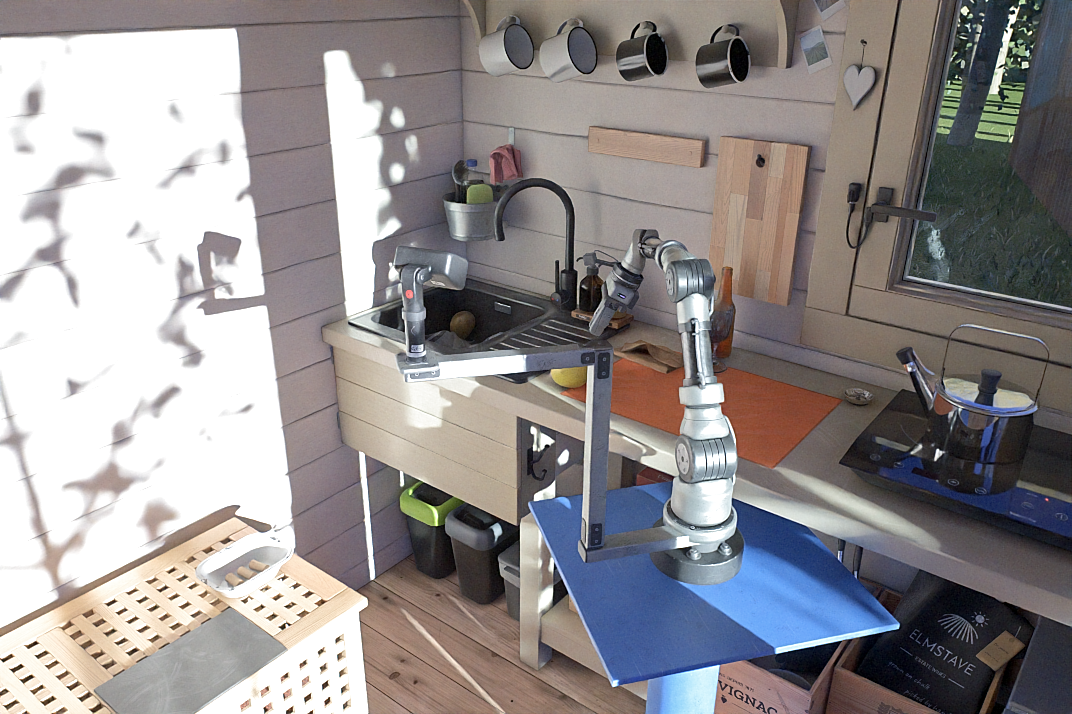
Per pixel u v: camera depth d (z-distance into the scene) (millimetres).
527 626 2331
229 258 2008
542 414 1862
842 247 1905
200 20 1804
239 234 2012
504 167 2388
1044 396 1744
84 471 1863
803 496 1544
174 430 2013
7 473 1734
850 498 1540
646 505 1747
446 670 2369
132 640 1762
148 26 1724
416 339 1236
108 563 1970
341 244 2263
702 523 1500
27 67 1571
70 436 1818
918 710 1769
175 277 1912
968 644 1919
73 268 1730
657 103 2094
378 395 2264
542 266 2492
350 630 1896
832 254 1924
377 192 2314
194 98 1841
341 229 2250
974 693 1856
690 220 2141
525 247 2509
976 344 1802
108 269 1787
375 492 2625
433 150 2438
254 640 1756
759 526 1683
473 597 2619
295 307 2198
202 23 1810
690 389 1471
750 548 1618
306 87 2054
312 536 2461
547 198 2400
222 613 1829
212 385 2062
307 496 2405
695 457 1456
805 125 1888
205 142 1884
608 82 2162
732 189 2014
